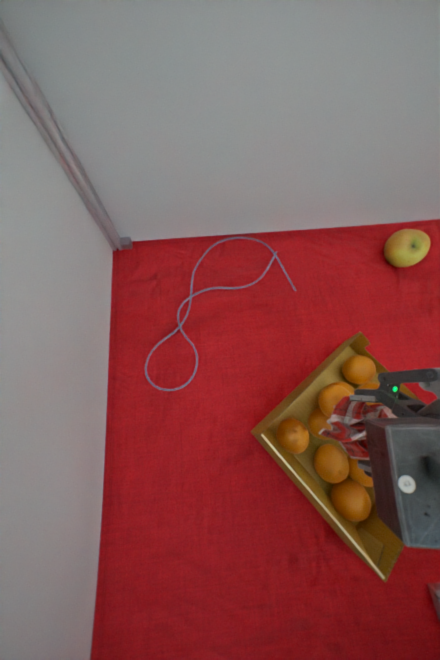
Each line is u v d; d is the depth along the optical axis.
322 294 0.547
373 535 0.380
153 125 0.365
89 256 0.456
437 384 0.249
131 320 0.528
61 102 0.334
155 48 0.295
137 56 0.300
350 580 0.404
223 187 0.470
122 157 0.403
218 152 0.408
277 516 0.427
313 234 0.592
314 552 0.413
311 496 0.359
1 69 0.289
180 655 0.380
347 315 0.533
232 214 0.533
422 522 0.166
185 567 0.407
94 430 0.422
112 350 0.509
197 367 0.500
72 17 0.273
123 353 0.507
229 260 0.570
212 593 0.398
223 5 0.272
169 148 0.396
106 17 0.274
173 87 0.327
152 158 0.408
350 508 0.384
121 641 0.384
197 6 0.271
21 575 0.261
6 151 0.282
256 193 0.488
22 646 0.262
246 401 0.481
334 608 0.395
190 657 0.379
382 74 0.338
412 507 0.168
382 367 0.473
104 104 0.338
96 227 0.497
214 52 0.302
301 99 0.351
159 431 0.465
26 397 0.277
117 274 0.559
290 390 0.487
